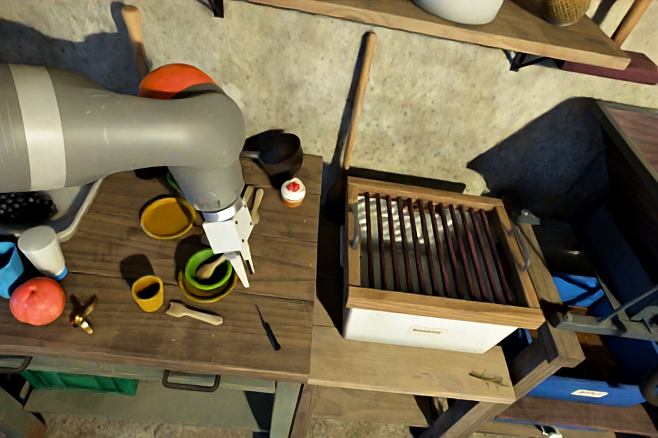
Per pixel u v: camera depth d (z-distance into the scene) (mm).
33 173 433
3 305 768
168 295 833
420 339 1023
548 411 1267
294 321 840
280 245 964
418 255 979
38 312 711
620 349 1368
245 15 941
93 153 459
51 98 428
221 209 636
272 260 932
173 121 488
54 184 464
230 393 1299
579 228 1161
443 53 986
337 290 1144
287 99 1093
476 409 1121
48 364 847
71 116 438
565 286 1432
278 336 812
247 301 853
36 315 711
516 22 771
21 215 886
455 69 1013
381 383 987
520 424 1398
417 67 1014
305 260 947
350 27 951
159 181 1038
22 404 1210
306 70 1032
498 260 1009
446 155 1204
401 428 1502
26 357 803
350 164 1243
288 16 939
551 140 1151
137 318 791
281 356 786
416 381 1004
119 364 765
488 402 1081
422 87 1052
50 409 1193
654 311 947
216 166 550
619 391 1199
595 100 991
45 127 422
